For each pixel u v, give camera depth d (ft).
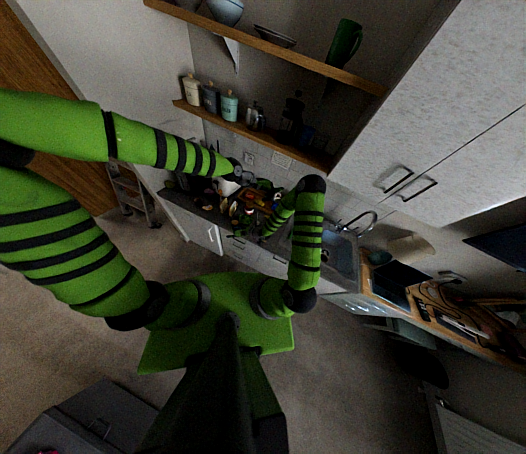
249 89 2.433
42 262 0.593
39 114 0.491
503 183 1.413
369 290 3.383
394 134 1.469
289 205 1.648
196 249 5.353
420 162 1.553
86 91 1.614
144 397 3.098
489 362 3.418
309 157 2.354
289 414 3.433
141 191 4.281
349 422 3.584
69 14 1.316
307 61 1.483
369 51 1.663
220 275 1.909
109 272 0.801
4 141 0.471
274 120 2.639
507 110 1.102
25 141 0.489
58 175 3.894
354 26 1.333
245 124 2.579
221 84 2.550
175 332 1.468
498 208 2.268
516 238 2.133
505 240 2.214
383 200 2.046
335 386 3.933
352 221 3.239
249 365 1.176
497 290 3.465
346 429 3.501
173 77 2.315
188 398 0.276
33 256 0.577
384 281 3.592
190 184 2.813
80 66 1.501
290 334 1.692
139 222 5.471
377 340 4.903
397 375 4.424
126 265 0.919
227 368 0.363
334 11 1.562
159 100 2.298
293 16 1.695
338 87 1.984
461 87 1.109
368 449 3.390
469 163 1.405
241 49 2.097
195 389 0.294
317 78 2.002
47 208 0.567
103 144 0.625
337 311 5.181
